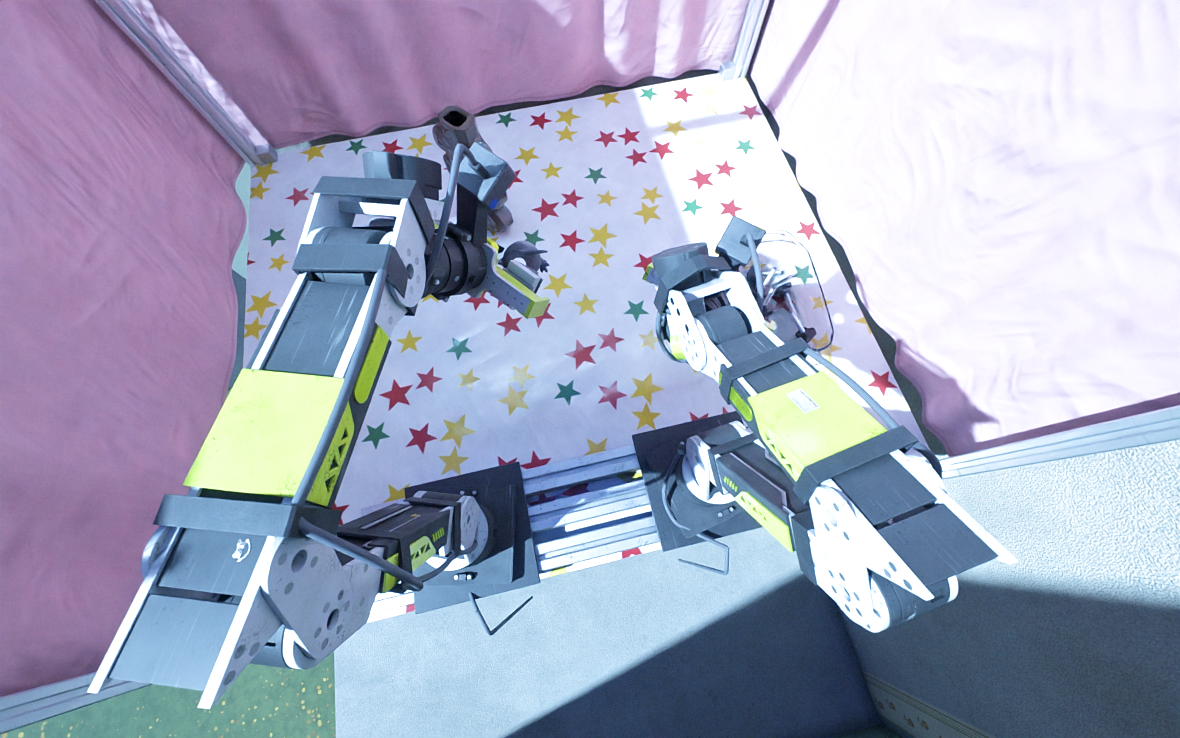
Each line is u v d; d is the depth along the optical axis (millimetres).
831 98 804
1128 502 601
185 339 712
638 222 902
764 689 1368
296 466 242
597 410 769
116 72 712
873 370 787
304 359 275
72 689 433
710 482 577
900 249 721
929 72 603
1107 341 481
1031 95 502
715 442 537
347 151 976
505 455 744
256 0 743
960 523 258
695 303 473
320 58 834
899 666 1184
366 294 297
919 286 706
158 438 634
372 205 336
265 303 849
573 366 797
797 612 1438
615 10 885
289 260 882
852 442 306
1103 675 679
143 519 581
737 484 448
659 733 1333
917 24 617
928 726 1118
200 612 213
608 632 1426
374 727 1347
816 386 347
